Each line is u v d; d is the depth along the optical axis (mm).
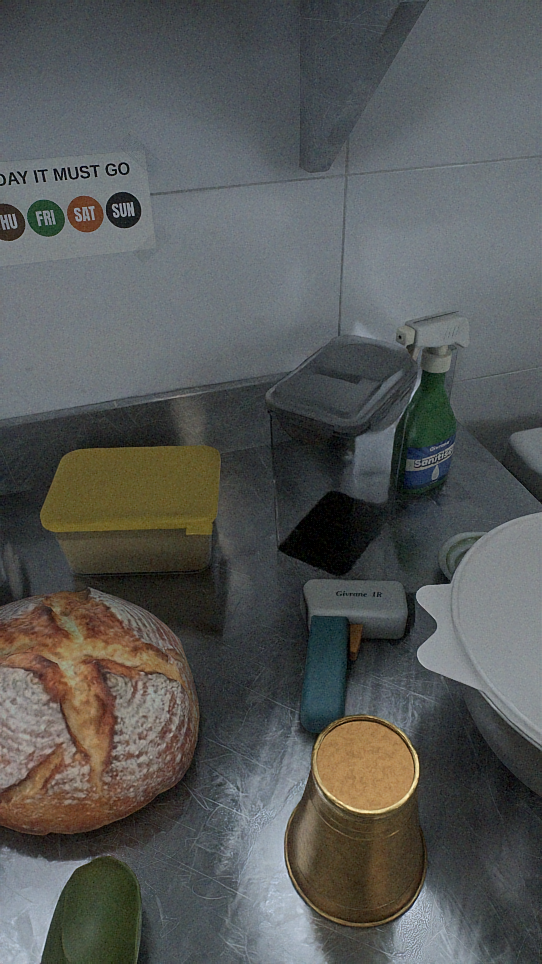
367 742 447
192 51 657
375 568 742
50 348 786
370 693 615
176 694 535
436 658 464
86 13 615
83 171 688
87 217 714
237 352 862
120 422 848
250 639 666
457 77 746
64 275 743
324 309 864
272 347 873
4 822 496
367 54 549
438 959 449
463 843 508
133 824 524
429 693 613
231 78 681
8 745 485
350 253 830
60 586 729
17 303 745
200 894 484
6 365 782
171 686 534
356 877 443
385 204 807
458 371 989
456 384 1002
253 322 844
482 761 560
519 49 749
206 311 817
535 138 815
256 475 882
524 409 1074
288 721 593
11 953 457
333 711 563
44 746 482
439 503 829
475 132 789
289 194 766
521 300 948
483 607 498
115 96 660
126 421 849
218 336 841
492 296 930
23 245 711
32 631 535
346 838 426
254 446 932
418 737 579
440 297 906
